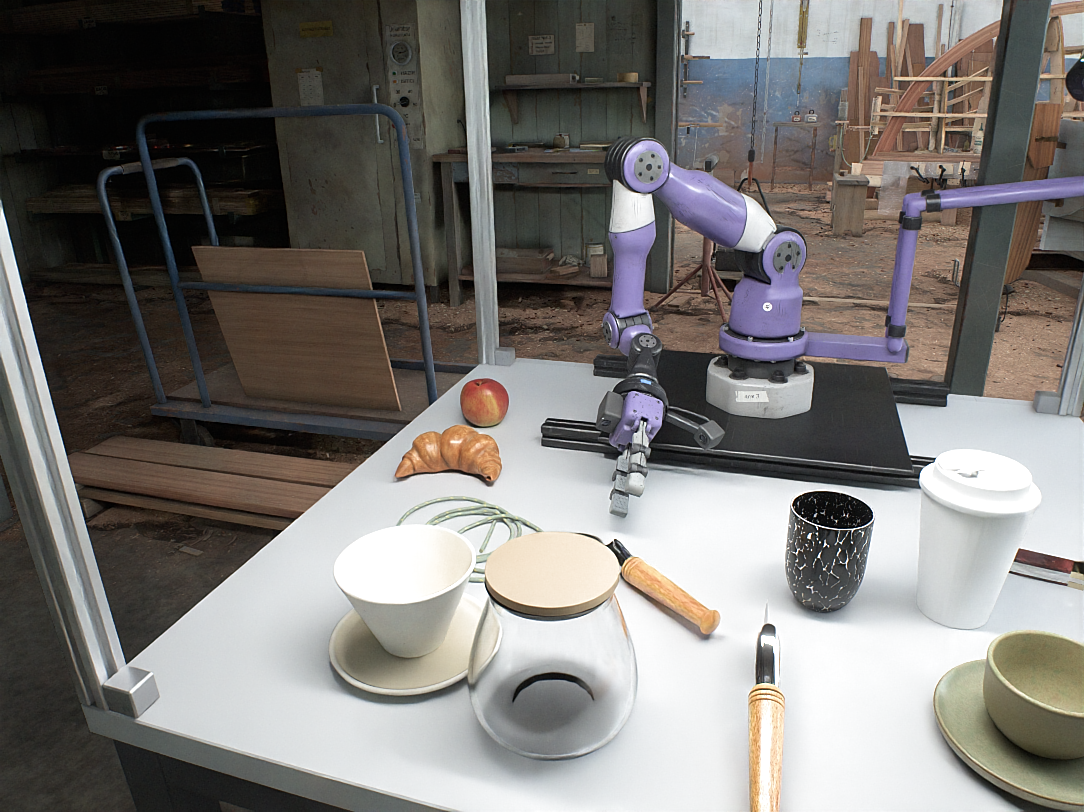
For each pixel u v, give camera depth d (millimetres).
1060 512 866
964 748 540
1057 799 490
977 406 1161
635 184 902
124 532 2226
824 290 4708
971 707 584
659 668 650
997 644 565
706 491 935
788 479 958
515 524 873
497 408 1101
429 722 598
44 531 548
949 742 546
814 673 639
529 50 4362
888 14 8835
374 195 4321
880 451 940
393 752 570
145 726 598
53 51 5229
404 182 2034
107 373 3547
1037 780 517
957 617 678
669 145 4316
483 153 1243
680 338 3853
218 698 624
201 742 582
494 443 984
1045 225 4138
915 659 650
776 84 9450
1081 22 8311
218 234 5343
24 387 523
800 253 1000
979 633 677
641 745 573
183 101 5090
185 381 3421
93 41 5114
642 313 976
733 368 1075
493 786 540
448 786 541
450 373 2814
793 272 1007
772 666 570
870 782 534
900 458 921
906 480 926
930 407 1161
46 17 4587
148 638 1780
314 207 4451
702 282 4179
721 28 9392
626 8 4146
